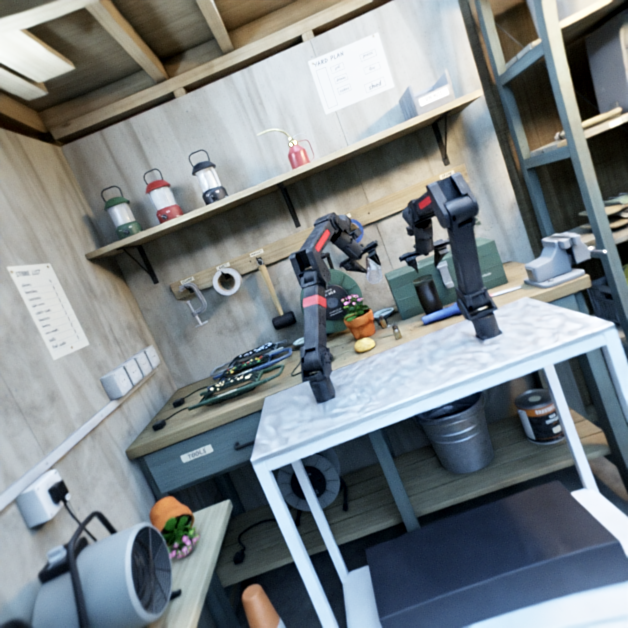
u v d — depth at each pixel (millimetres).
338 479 1901
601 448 1697
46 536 1169
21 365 1291
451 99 1732
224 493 2184
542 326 1205
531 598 1261
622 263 2143
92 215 2031
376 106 1957
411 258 1510
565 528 1318
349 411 1154
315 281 1359
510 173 2078
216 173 2009
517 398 1905
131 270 2084
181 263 2077
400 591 1321
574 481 1932
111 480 1472
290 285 2090
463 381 1089
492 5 1967
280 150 1990
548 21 1521
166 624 1089
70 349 1519
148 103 1995
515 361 1083
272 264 2074
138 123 1977
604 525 1418
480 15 1885
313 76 1939
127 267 2082
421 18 1901
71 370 1485
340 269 2075
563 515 1361
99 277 1879
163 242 2061
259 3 1893
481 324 1252
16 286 1394
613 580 1254
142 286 2096
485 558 1318
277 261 2071
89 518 1066
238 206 2031
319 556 2078
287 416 1283
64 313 1562
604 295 2000
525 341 1156
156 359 1964
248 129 1977
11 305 1344
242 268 2057
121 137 1988
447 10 1896
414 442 2215
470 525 1451
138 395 1818
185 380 2171
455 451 1813
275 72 1938
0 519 1075
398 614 1263
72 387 1458
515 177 2081
